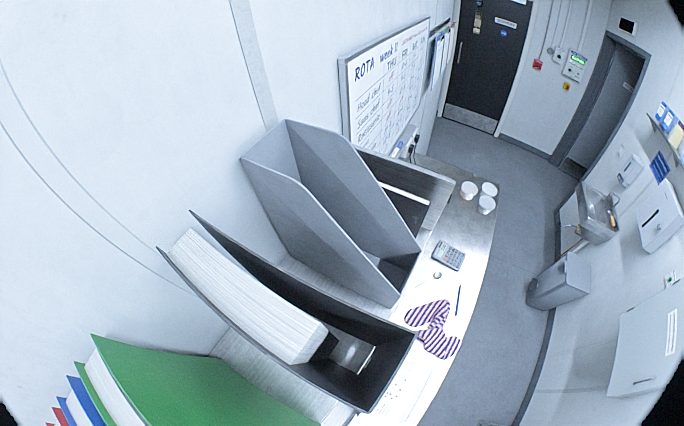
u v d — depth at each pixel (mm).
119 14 102
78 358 126
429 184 437
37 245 95
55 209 112
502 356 1213
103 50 108
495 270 1693
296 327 161
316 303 234
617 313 532
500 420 855
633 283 493
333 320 303
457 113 2958
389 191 433
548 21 1317
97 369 115
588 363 551
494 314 1454
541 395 763
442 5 990
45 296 99
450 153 2655
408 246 402
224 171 292
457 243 999
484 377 1145
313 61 351
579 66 1357
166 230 238
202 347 362
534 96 2067
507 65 2048
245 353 387
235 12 197
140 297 220
